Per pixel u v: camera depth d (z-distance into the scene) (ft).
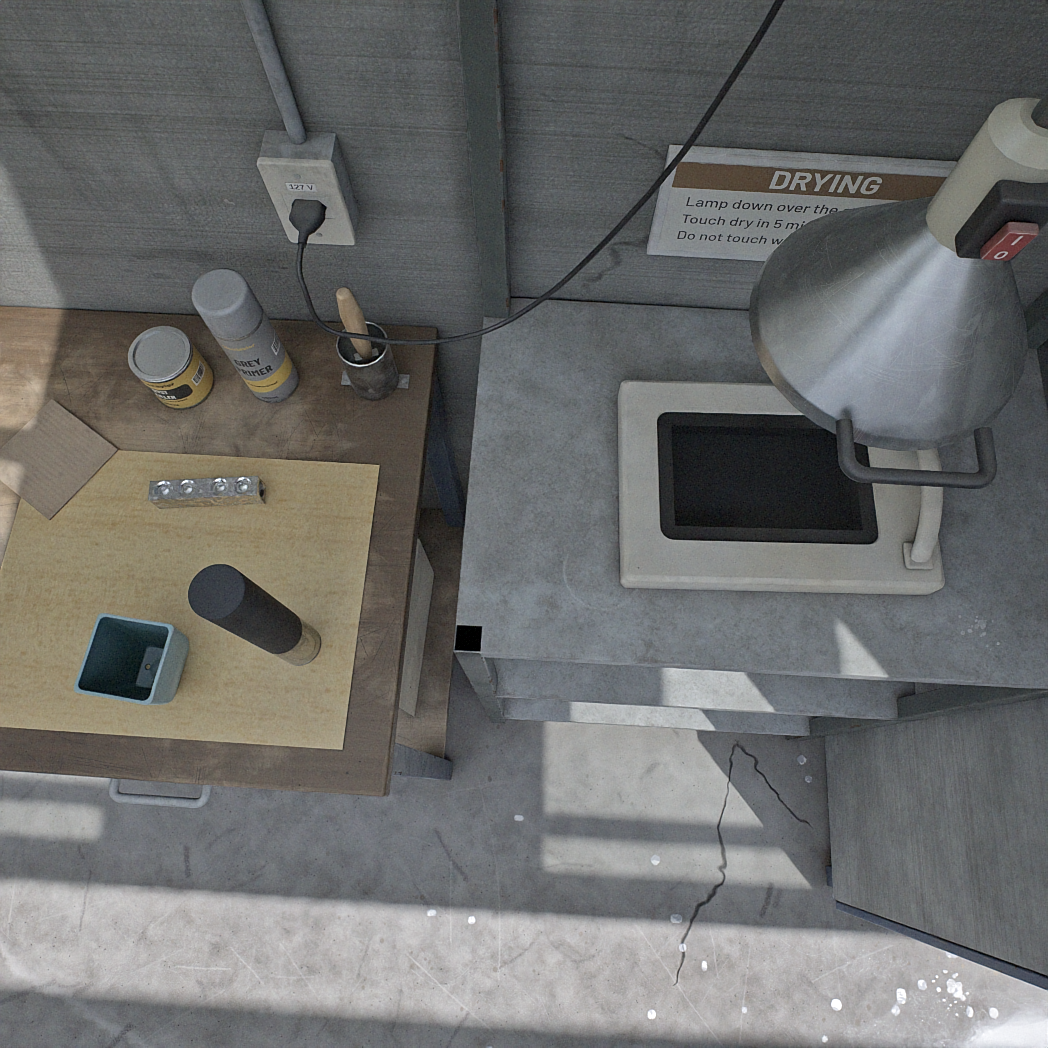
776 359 1.888
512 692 3.984
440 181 2.629
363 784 2.839
